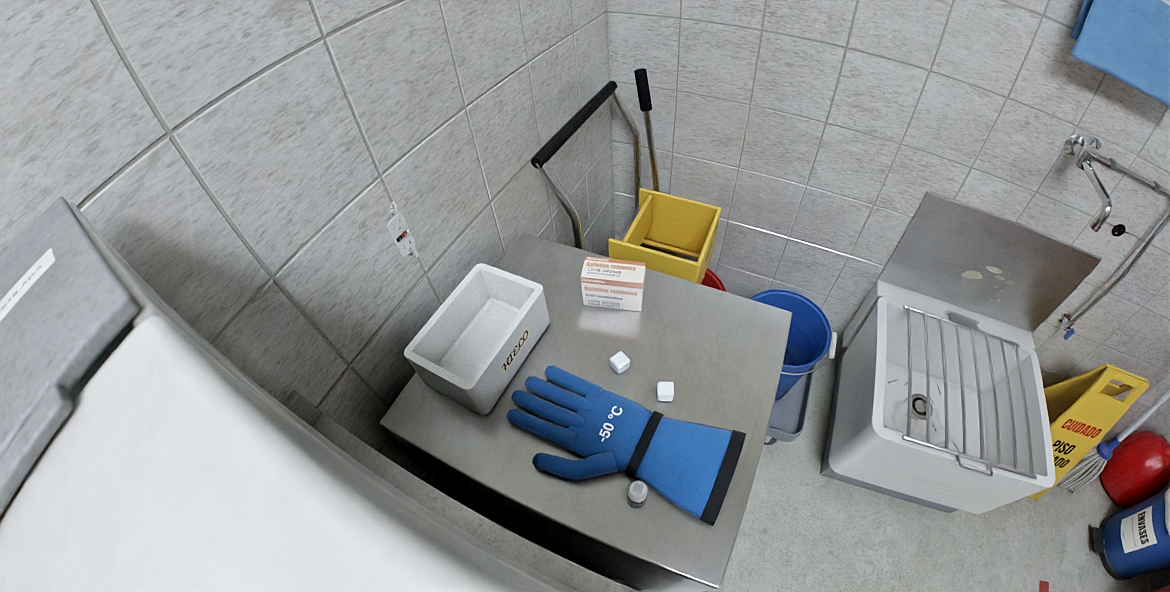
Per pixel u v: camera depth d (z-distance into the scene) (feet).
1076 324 2.890
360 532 0.234
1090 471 2.966
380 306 2.036
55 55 0.558
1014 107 2.186
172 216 1.012
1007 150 2.414
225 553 0.217
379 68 1.576
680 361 2.145
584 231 4.300
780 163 3.582
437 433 1.976
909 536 3.473
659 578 1.925
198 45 0.909
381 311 2.052
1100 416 2.553
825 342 3.642
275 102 1.222
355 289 1.851
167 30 0.808
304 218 1.495
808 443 4.324
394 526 0.247
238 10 0.974
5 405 0.255
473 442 1.939
